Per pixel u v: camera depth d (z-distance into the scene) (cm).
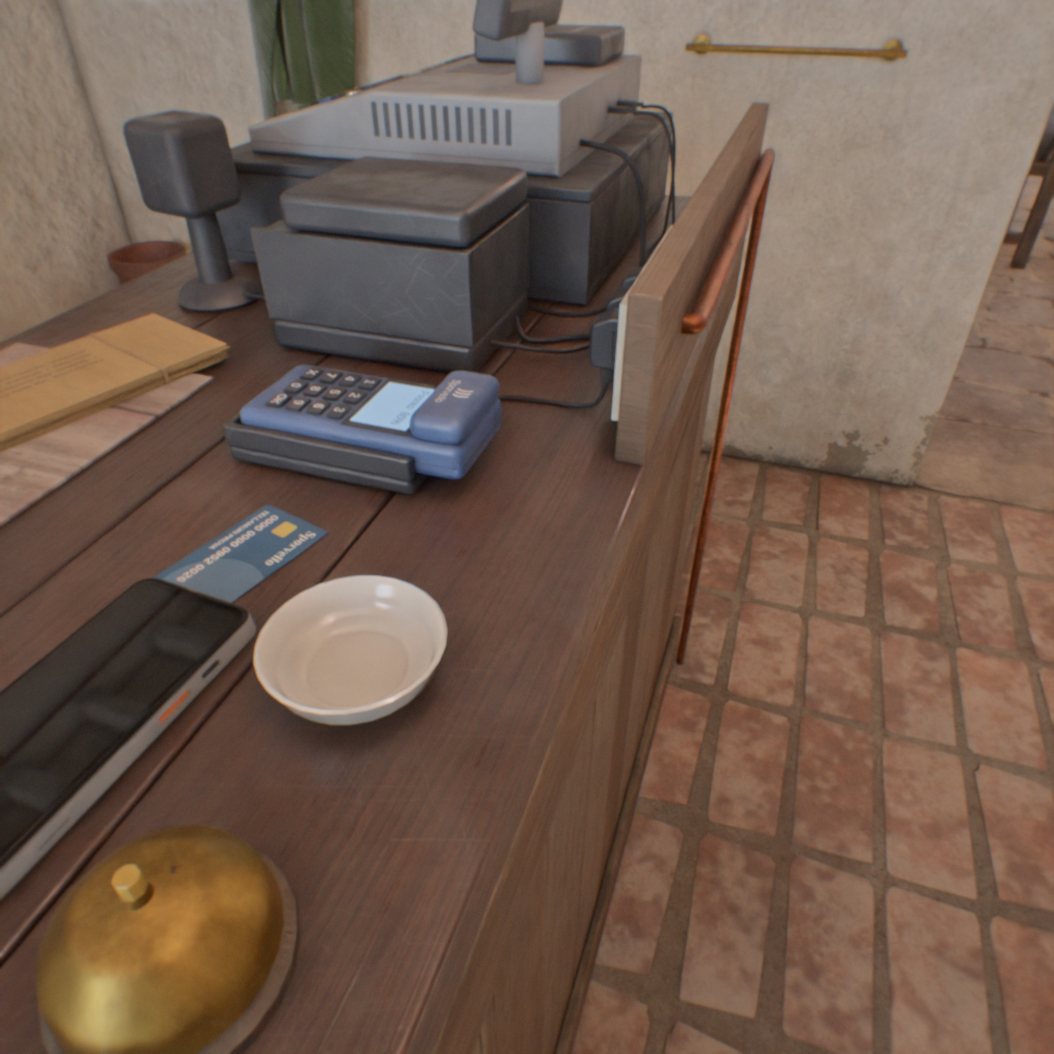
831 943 115.8
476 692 37.0
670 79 174.1
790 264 188.4
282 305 64.8
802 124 170.6
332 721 33.6
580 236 71.1
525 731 35.2
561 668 38.3
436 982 27.0
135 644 37.3
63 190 225.5
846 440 209.9
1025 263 345.2
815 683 156.1
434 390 50.0
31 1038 25.5
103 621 38.6
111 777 32.7
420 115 72.5
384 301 61.2
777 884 123.3
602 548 45.7
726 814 133.0
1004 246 373.1
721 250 68.4
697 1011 108.9
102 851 30.7
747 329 201.2
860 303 188.2
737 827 131.3
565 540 46.3
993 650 163.3
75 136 225.7
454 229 55.7
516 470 52.4
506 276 65.0
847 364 197.8
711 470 130.7
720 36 166.3
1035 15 147.5
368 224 57.7
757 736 145.9
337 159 78.3
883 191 172.8
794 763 141.3
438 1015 28.2
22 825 29.8
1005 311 309.2
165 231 245.3
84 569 44.4
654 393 49.9
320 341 65.6
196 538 46.7
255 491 50.6
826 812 133.1
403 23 186.0
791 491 209.9
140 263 223.1
